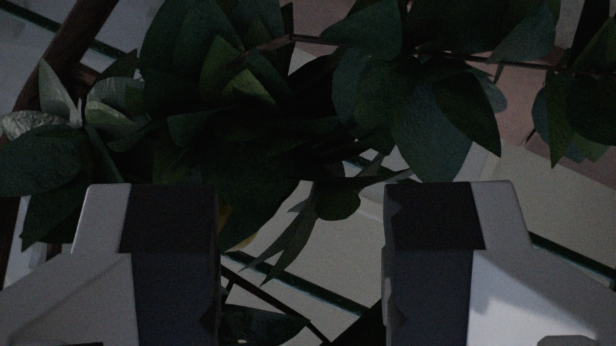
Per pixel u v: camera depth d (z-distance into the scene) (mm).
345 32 766
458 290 138
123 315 136
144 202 144
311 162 892
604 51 769
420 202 144
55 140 957
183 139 850
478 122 779
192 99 898
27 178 954
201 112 823
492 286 134
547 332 127
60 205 943
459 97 786
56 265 132
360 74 825
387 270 151
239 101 865
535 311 128
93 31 1080
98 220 141
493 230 139
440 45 759
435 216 142
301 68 896
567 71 794
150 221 141
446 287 138
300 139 862
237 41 849
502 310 133
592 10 805
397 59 794
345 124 849
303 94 894
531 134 1684
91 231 139
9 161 953
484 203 144
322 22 1621
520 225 140
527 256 134
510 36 746
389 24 737
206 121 864
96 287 131
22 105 1046
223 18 839
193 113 818
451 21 786
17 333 120
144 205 144
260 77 841
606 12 815
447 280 138
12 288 128
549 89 779
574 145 825
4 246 1068
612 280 1534
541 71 1505
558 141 776
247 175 850
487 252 135
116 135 927
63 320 127
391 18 730
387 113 756
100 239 137
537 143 1677
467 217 141
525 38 759
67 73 1066
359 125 853
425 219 141
